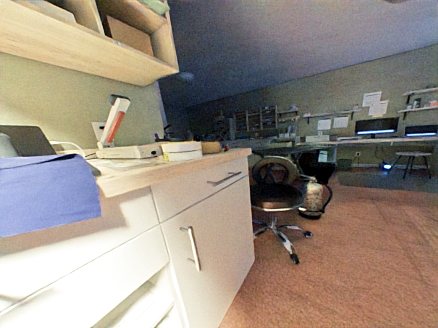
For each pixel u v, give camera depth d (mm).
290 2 1322
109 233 252
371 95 2676
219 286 557
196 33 1619
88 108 683
